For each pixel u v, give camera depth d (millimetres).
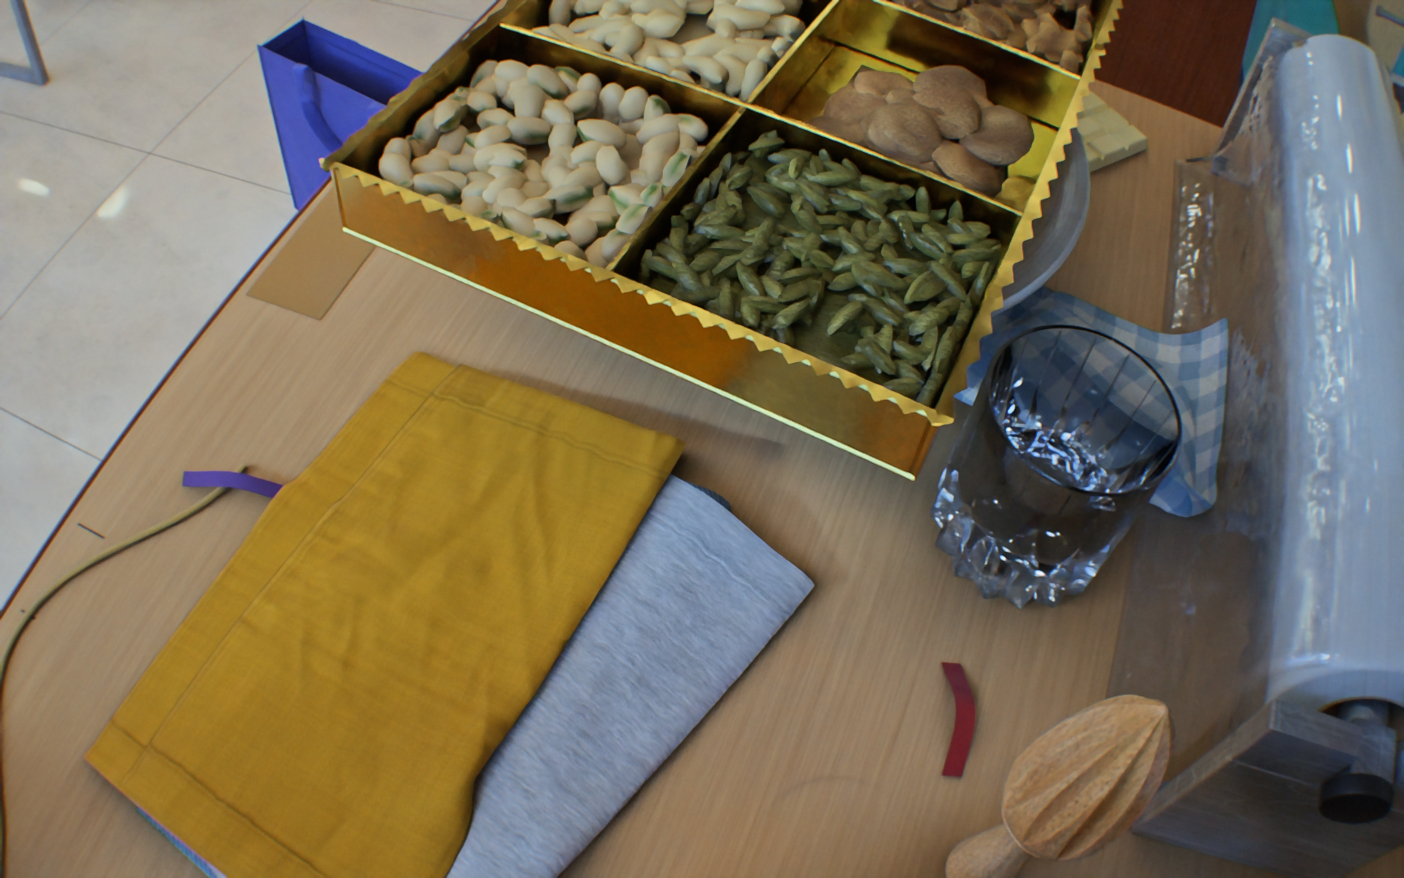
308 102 1547
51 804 374
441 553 441
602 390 515
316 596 427
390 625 419
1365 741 320
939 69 495
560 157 440
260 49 1555
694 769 414
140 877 363
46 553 439
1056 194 495
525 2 491
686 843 396
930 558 476
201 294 1707
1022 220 424
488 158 434
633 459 472
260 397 498
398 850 367
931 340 393
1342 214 449
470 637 420
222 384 501
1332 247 441
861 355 391
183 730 388
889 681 441
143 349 1632
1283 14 889
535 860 372
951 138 470
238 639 415
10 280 1702
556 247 407
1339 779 315
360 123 1531
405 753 388
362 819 373
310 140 1650
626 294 391
